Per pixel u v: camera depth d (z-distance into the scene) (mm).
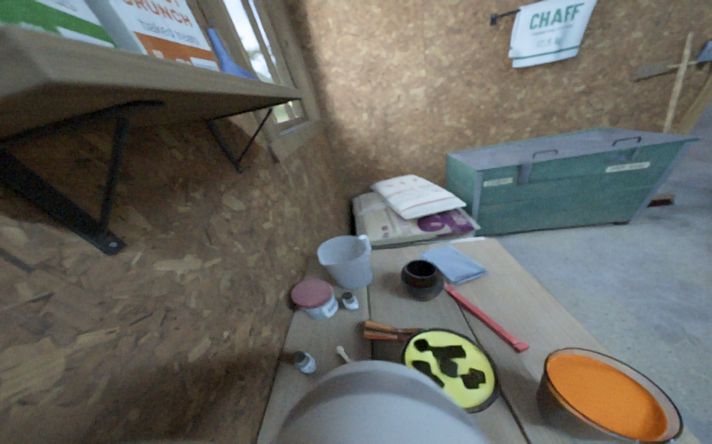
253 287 423
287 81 1364
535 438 286
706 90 1383
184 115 248
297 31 1343
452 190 1804
